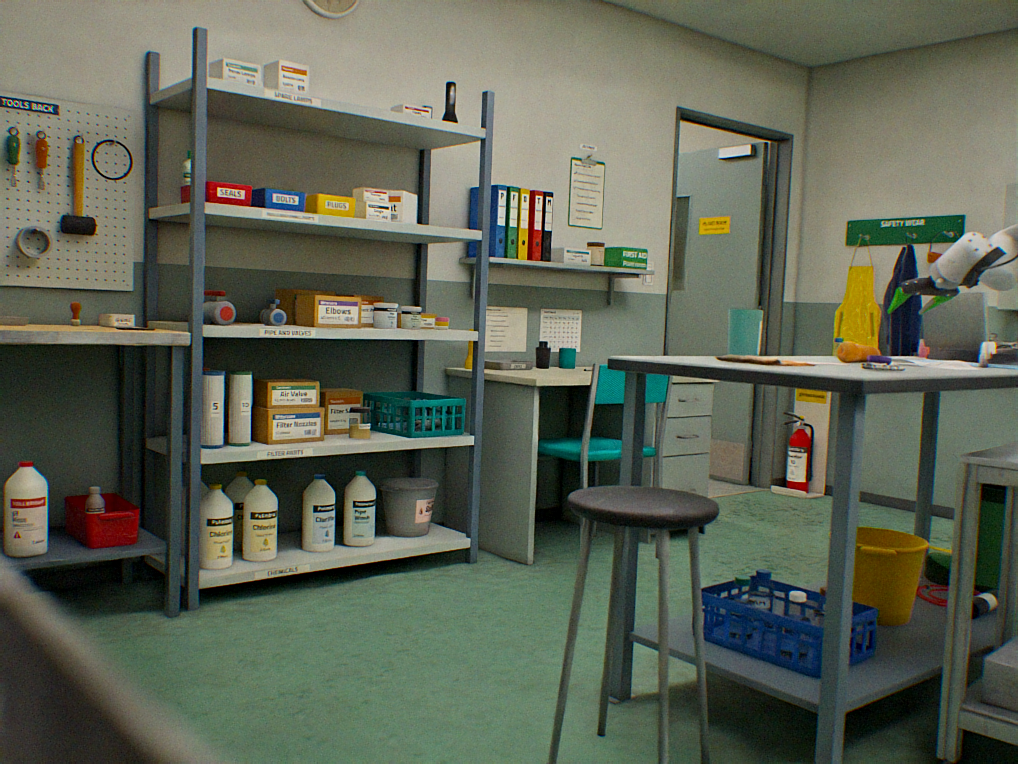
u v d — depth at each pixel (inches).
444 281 163.26
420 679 102.04
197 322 118.98
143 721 11.19
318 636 113.99
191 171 118.00
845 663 79.50
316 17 144.72
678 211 253.00
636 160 189.55
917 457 204.07
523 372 160.17
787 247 222.62
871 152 210.93
